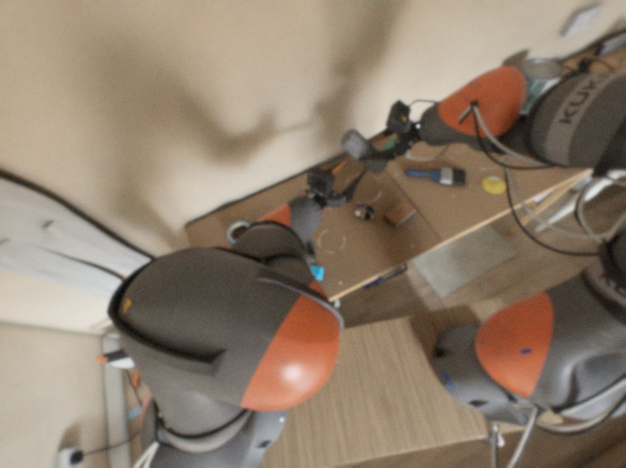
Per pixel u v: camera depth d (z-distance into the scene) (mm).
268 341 214
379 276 929
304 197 664
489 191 1011
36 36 516
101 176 805
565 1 1027
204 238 1071
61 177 756
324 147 1118
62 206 774
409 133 667
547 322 426
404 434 761
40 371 1187
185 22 598
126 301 222
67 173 754
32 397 1112
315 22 713
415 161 1121
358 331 904
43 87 582
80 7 511
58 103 617
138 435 1439
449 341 795
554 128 397
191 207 1070
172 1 560
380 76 946
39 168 711
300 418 809
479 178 1045
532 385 452
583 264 1569
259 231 419
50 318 1259
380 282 1667
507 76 479
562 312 413
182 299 211
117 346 1658
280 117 908
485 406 723
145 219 1017
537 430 1250
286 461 765
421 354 849
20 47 518
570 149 390
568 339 402
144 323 210
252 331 213
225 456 463
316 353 231
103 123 691
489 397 661
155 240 1136
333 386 838
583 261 1577
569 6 1058
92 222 924
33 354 1191
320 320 252
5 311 1091
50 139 668
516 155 481
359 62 866
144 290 218
